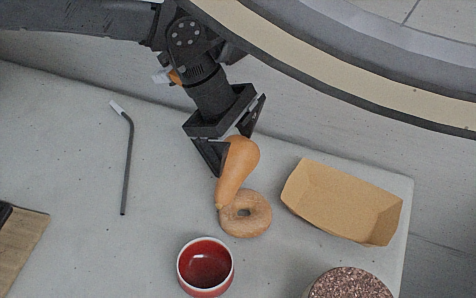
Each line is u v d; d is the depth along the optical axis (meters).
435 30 0.612
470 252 0.946
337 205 0.768
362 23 0.264
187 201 0.766
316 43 0.275
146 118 0.882
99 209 0.752
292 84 0.773
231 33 0.284
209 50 0.591
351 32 0.265
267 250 0.713
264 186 0.789
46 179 0.787
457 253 0.964
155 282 0.676
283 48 0.278
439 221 0.906
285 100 0.807
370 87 0.277
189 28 0.525
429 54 0.260
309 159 0.774
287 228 0.739
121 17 0.487
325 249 0.717
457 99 0.265
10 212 0.724
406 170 0.831
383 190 0.744
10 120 0.871
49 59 0.958
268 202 0.744
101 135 0.853
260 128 0.886
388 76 0.274
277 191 0.783
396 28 0.264
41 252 0.702
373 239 0.721
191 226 0.737
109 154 0.825
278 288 0.675
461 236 0.917
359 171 0.815
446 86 0.268
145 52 0.840
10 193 0.768
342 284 0.553
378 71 0.274
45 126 0.863
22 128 0.859
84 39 0.873
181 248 0.712
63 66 0.959
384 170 0.819
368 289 0.550
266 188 0.787
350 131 0.807
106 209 0.753
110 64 0.901
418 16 0.606
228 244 0.718
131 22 0.495
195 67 0.591
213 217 0.748
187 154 0.829
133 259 0.698
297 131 0.856
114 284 0.673
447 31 0.607
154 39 0.524
